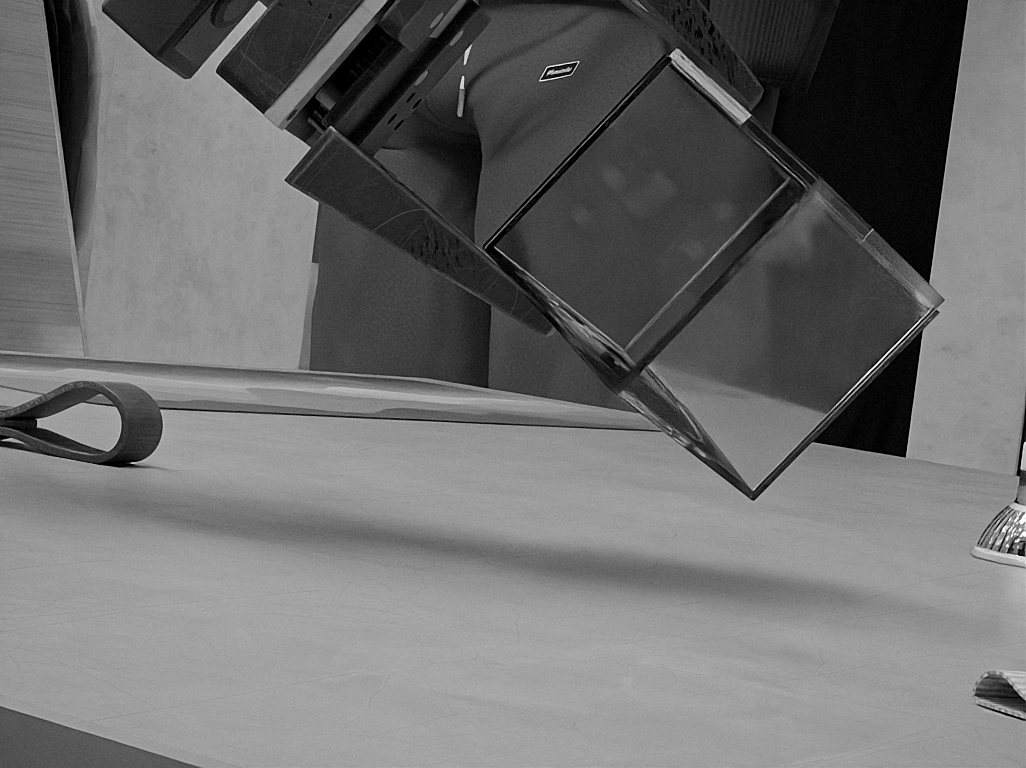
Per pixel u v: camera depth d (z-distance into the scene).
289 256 7.125
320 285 2.057
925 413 2.064
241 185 6.938
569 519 0.913
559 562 0.778
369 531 0.797
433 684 0.533
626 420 1.548
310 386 1.493
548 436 1.335
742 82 0.744
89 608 0.577
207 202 6.843
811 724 0.542
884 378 2.585
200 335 6.886
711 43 0.734
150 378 1.385
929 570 0.893
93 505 0.776
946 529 1.070
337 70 0.728
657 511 0.987
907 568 0.890
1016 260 2.024
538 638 0.616
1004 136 2.034
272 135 7.010
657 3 0.721
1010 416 2.022
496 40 1.873
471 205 1.972
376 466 1.030
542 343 1.848
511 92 1.849
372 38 0.743
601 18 1.833
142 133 6.624
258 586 0.645
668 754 0.488
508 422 1.391
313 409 1.301
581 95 1.833
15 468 0.853
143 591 0.613
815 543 0.939
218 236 6.893
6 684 0.476
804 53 1.822
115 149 6.556
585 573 0.758
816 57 1.844
